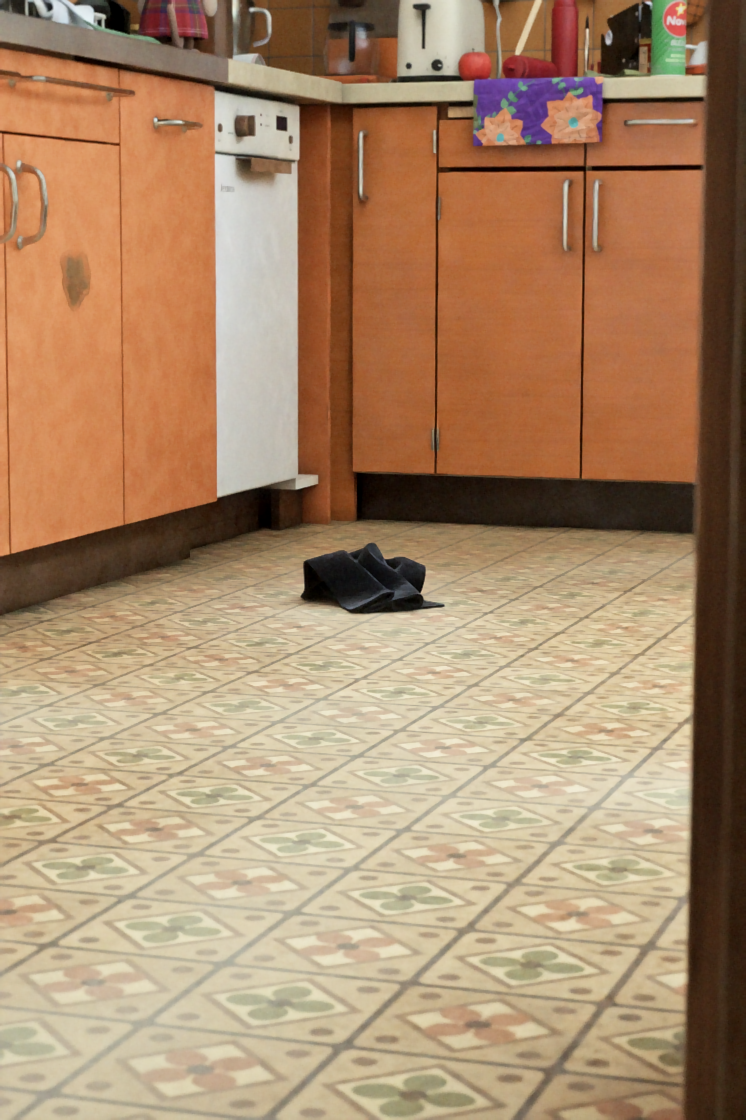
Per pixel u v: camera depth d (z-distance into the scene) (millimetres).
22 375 3479
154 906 1973
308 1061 1595
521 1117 1492
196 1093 1534
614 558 4253
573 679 3036
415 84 4638
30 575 3653
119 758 2553
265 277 4431
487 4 5183
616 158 4550
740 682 986
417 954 1840
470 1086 1548
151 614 3576
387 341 4744
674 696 2921
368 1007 1710
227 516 4527
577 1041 1637
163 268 3947
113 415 3785
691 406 4563
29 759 2547
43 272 3529
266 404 4465
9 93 3401
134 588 3854
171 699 2892
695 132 4496
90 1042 1632
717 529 1140
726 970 1004
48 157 3528
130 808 2322
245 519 4616
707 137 1118
